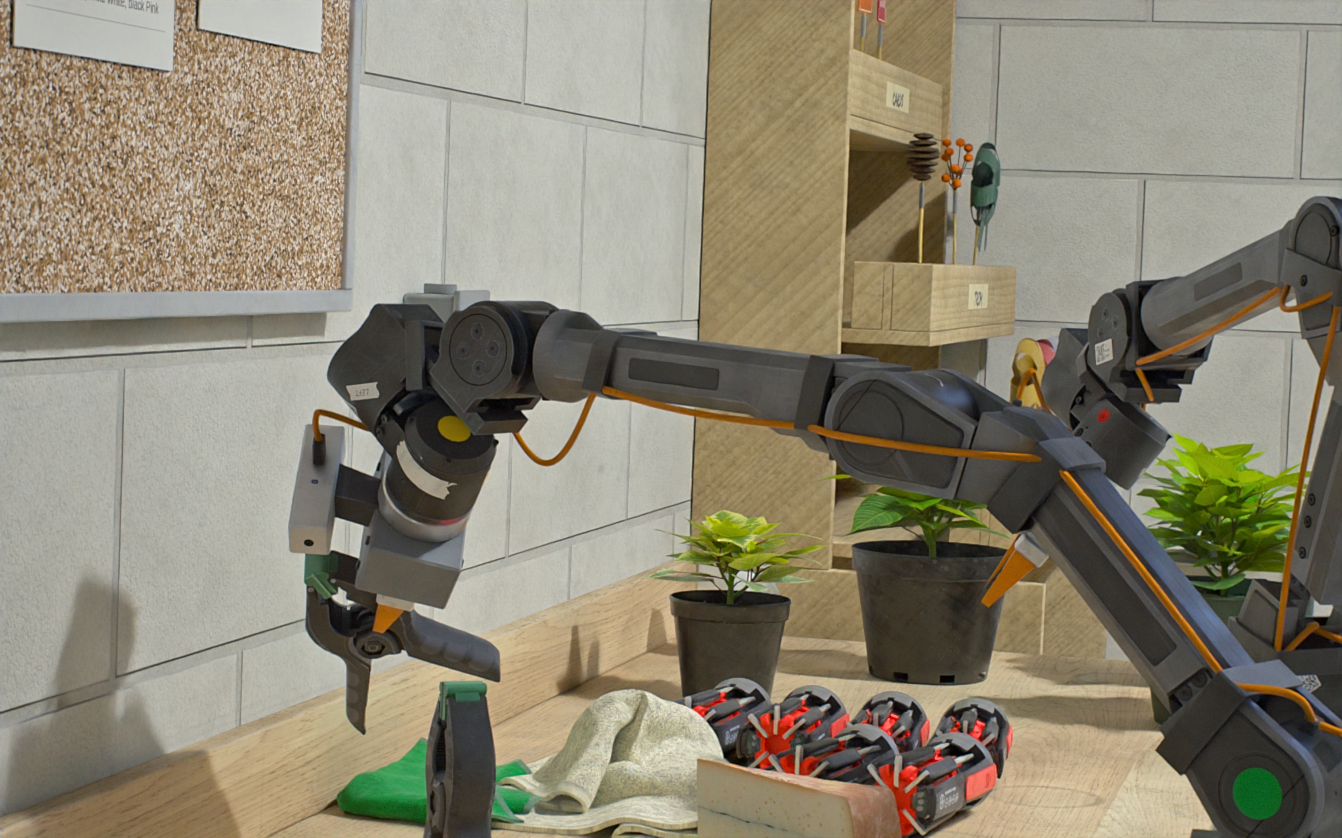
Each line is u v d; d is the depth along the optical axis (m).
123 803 1.778
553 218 2.680
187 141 1.836
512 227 2.560
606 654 2.854
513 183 2.556
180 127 1.825
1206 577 2.747
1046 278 3.894
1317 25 3.794
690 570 3.176
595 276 2.828
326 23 2.059
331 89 2.074
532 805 2.107
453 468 1.748
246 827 1.972
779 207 3.213
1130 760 2.464
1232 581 2.597
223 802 1.931
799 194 3.206
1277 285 1.879
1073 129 3.878
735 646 2.654
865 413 1.566
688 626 2.667
